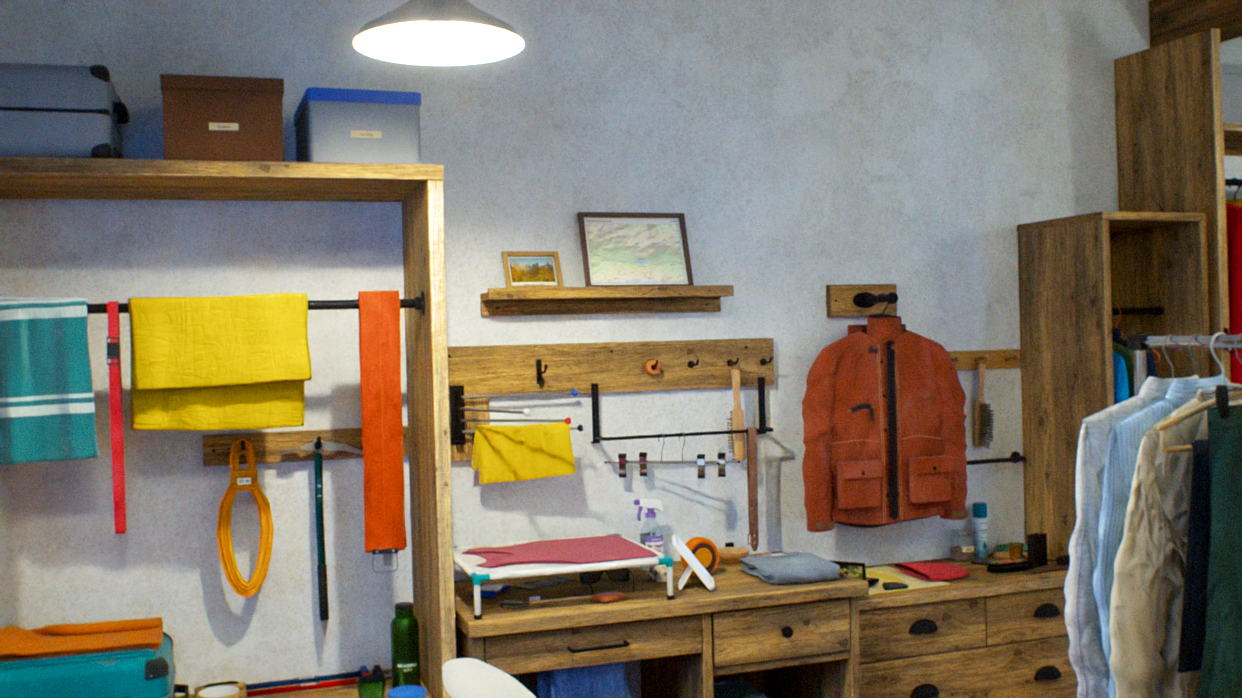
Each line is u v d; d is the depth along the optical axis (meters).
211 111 2.952
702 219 3.878
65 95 2.828
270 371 3.046
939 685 3.641
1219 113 3.983
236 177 2.946
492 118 3.651
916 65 4.146
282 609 3.440
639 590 3.398
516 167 3.675
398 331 3.173
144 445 3.320
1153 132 4.245
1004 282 4.262
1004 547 4.222
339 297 3.498
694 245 3.868
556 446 3.571
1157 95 4.220
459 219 3.616
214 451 3.355
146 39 3.324
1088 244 3.922
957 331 4.196
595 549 3.396
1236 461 2.084
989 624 3.701
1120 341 4.040
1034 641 3.757
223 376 3.018
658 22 3.831
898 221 4.119
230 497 3.300
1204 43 4.006
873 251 4.086
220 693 3.038
